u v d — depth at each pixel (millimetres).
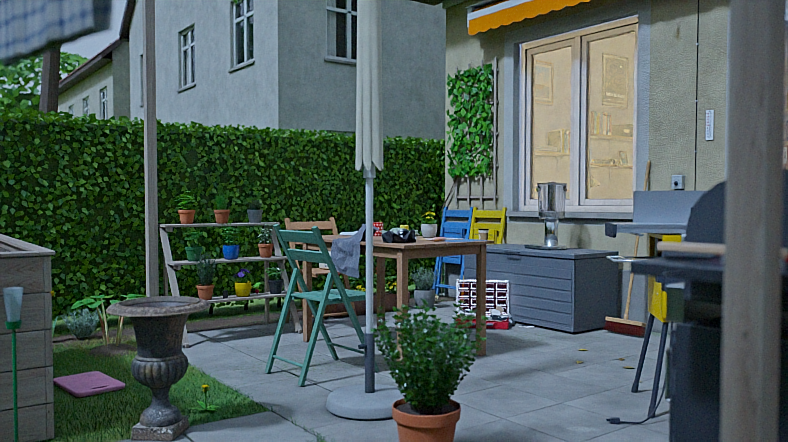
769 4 1155
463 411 3174
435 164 7074
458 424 2989
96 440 2788
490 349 4500
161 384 2781
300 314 5878
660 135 5037
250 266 5842
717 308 1793
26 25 1308
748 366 1195
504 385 3623
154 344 2759
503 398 3379
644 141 5146
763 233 1170
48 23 1205
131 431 2897
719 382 1622
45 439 2735
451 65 6900
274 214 6033
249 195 5884
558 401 3331
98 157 5086
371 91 3117
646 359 4220
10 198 4796
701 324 1688
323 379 3738
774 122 1178
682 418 1701
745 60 1187
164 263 4924
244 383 3657
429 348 2586
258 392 3485
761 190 1170
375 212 6659
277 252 5306
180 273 5543
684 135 4884
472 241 4175
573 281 4972
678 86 4913
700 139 4788
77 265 5074
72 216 4999
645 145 5140
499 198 6395
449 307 6287
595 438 2809
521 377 3788
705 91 4750
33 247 2943
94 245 5113
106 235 5166
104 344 4380
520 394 3450
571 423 2999
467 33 6697
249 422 3014
